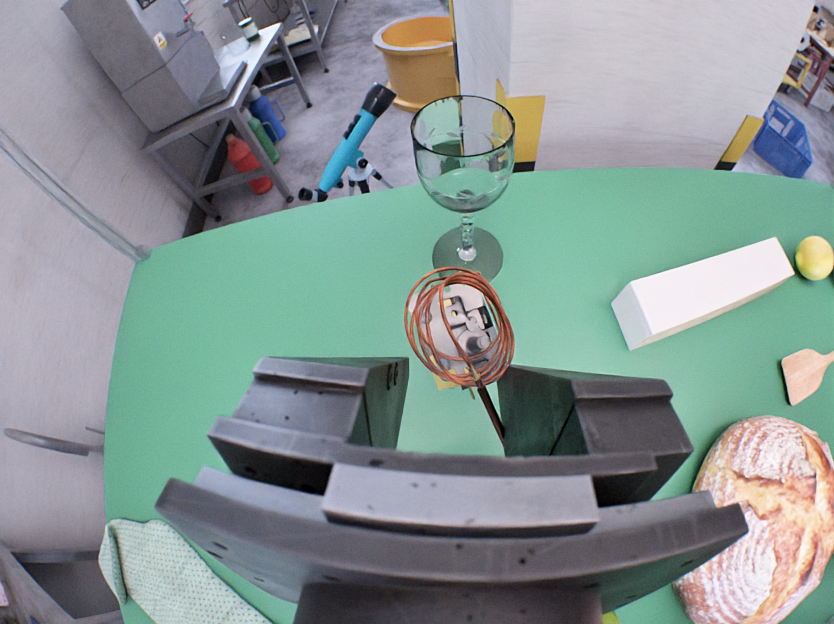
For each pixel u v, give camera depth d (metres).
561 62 0.322
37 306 0.613
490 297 0.146
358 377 0.067
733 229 0.309
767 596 0.089
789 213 0.303
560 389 0.071
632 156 0.463
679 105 0.353
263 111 1.557
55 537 0.450
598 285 0.311
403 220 0.372
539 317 0.307
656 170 0.357
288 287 0.359
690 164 0.465
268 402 0.062
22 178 0.516
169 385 0.334
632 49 0.288
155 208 1.219
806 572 0.074
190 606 0.212
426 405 0.291
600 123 0.407
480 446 0.271
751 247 0.247
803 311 0.250
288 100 1.958
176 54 0.827
